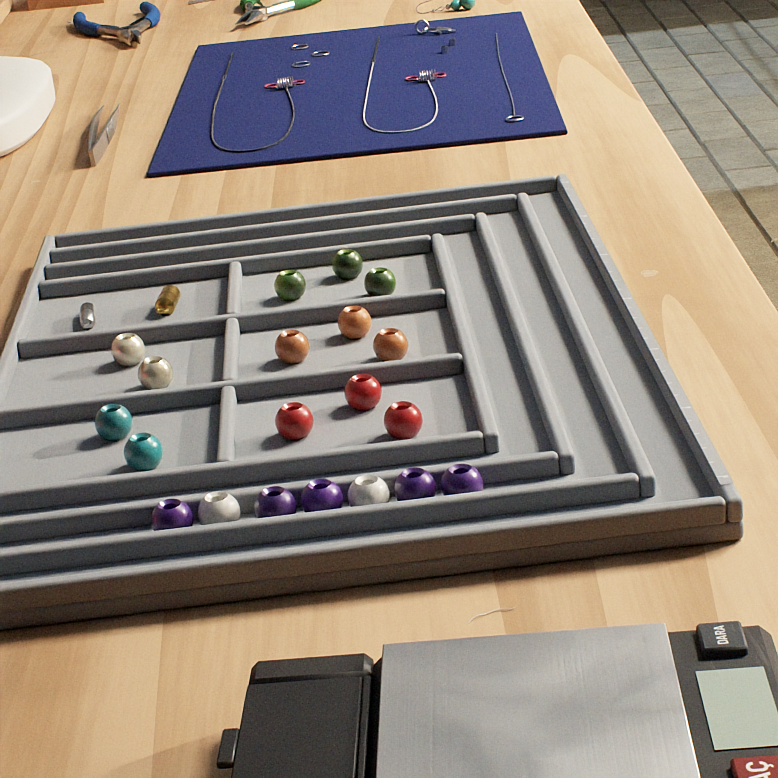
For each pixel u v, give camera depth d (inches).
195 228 31.45
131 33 48.45
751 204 120.62
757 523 20.35
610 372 24.04
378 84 40.86
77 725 17.98
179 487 22.03
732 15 173.28
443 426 23.01
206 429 23.70
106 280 29.12
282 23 48.86
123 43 48.61
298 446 22.91
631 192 31.99
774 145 132.53
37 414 24.34
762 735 15.44
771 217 117.79
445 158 35.20
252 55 45.02
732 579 19.27
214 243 30.72
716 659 16.62
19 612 19.77
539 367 23.77
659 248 29.13
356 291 27.97
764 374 24.12
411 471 21.00
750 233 115.43
